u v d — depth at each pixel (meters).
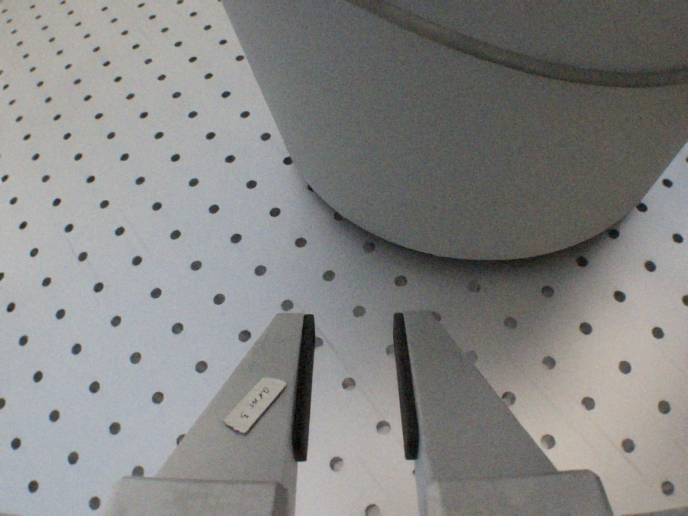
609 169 0.179
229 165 0.305
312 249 0.272
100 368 0.252
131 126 0.331
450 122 0.158
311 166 0.240
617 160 0.174
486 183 0.184
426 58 0.136
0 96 0.368
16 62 0.388
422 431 0.079
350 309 0.254
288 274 0.267
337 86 0.165
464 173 0.181
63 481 0.226
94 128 0.335
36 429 0.239
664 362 0.224
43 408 0.244
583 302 0.243
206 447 0.077
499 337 0.239
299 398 0.091
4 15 0.430
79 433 0.237
